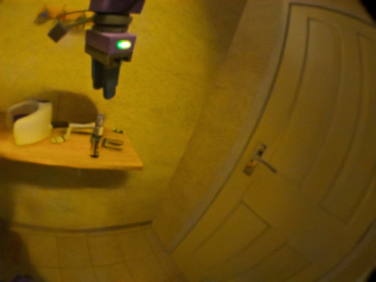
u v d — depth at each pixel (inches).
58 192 19.28
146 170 30.17
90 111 17.76
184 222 30.78
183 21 17.41
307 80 13.00
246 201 20.07
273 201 16.40
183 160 33.88
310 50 11.27
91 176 22.80
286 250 12.15
